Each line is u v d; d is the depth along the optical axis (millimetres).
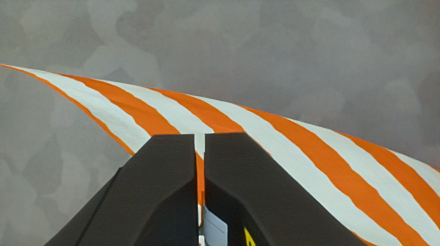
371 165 331
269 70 411
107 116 287
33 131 440
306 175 305
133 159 204
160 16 424
